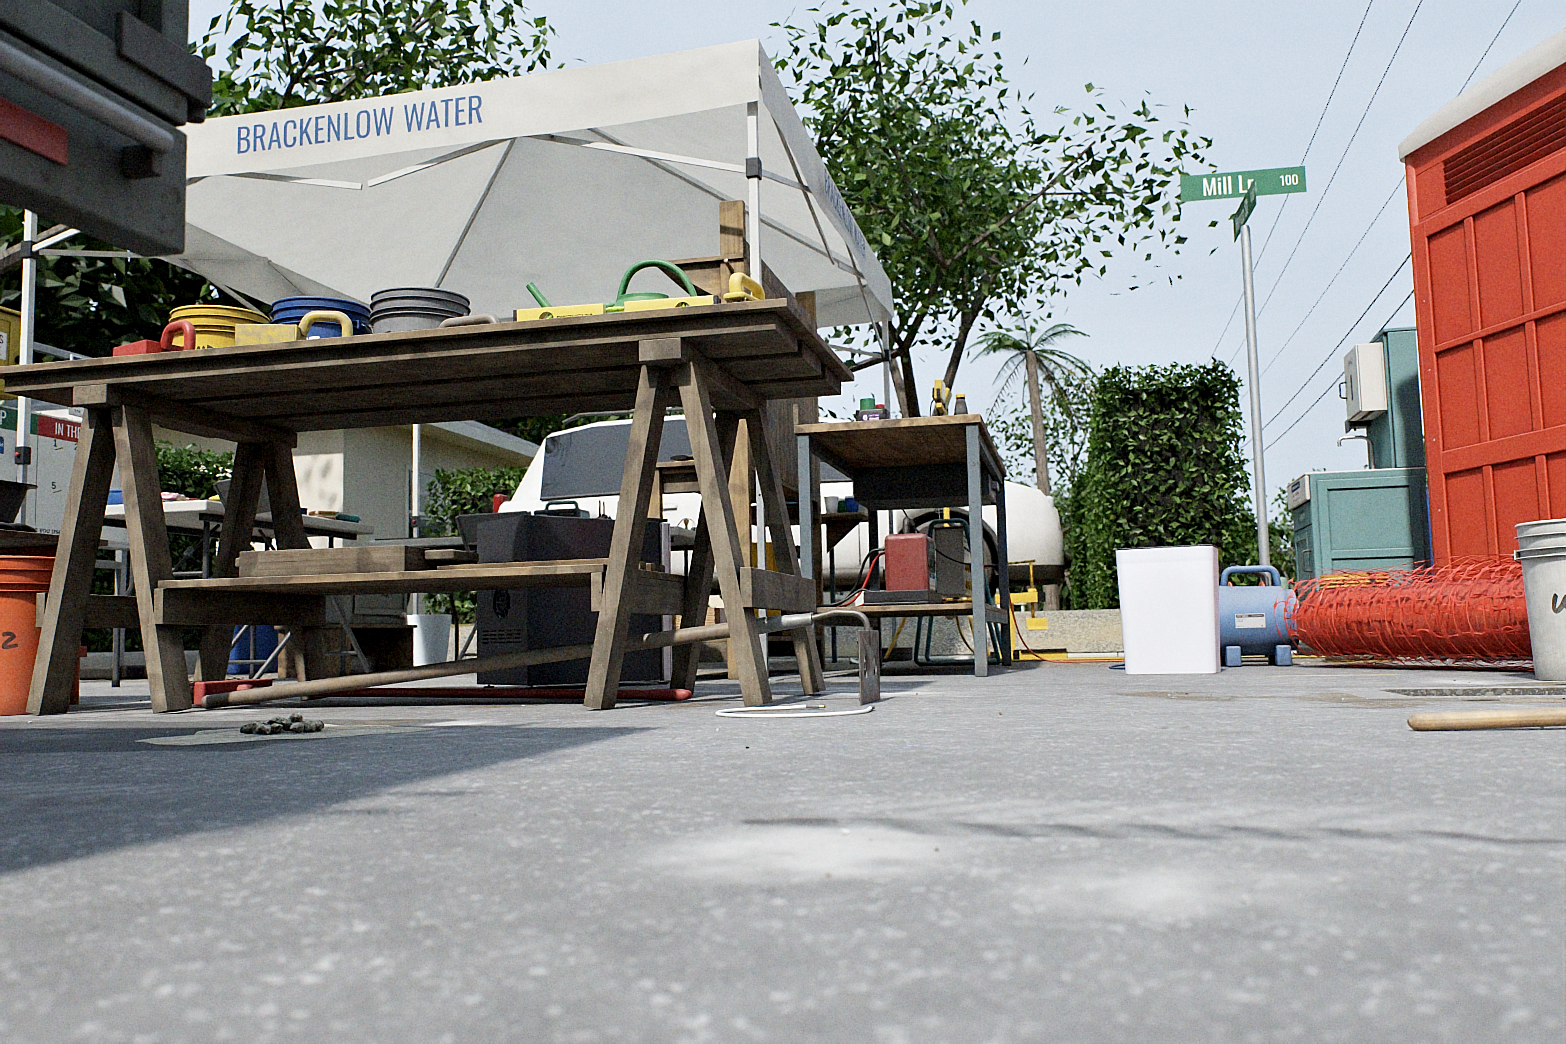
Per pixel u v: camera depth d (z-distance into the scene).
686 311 2.482
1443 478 4.868
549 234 7.029
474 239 7.195
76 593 2.887
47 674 2.840
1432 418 4.924
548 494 10.234
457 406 3.172
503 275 7.433
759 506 4.184
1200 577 3.871
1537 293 4.404
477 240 7.196
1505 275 4.554
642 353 2.517
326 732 2.017
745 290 4.481
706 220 6.882
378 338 2.639
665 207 6.793
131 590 5.187
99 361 2.799
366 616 6.374
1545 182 4.364
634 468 2.548
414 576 2.654
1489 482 4.625
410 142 4.574
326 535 5.834
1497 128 4.588
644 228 6.925
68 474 6.461
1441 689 2.659
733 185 6.184
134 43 1.088
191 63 1.159
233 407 3.120
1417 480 5.720
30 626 2.911
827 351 2.824
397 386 2.928
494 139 4.535
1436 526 4.905
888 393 7.173
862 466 5.079
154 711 2.764
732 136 5.407
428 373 2.783
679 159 4.376
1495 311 4.604
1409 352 5.783
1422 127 4.958
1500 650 3.477
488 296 7.642
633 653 3.932
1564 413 4.288
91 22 1.086
